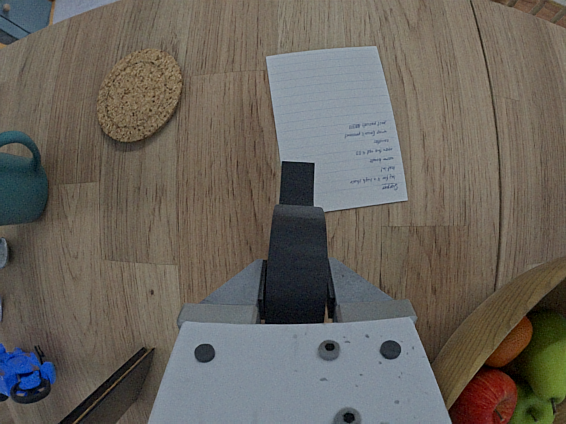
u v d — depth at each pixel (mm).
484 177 221
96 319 240
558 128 214
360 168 224
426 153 223
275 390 61
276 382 63
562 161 215
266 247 231
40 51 234
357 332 76
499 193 224
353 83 222
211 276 233
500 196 223
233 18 225
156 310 237
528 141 217
